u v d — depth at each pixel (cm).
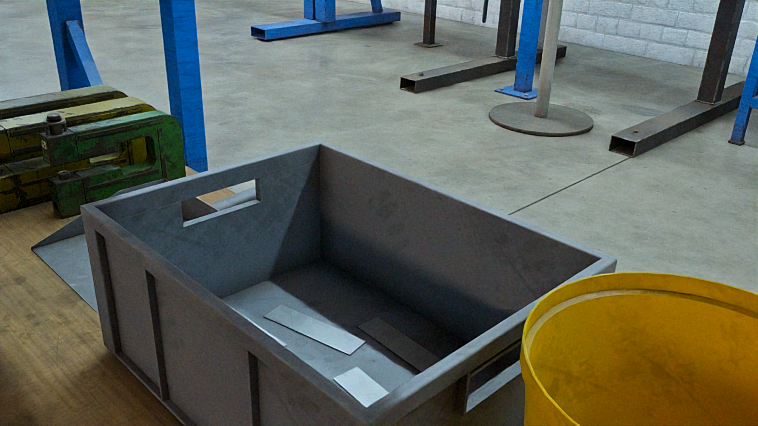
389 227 78.4
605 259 59.0
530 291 66.0
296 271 86.8
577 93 259.8
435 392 44.6
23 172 101.7
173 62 133.9
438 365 45.1
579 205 166.2
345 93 250.0
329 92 250.5
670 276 50.4
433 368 44.8
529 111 231.5
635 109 242.6
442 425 48.4
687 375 52.1
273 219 82.1
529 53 248.9
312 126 214.6
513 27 283.4
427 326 76.7
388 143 202.4
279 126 213.6
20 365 70.2
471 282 71.4
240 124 214.2
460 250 71.2
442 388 45.0
